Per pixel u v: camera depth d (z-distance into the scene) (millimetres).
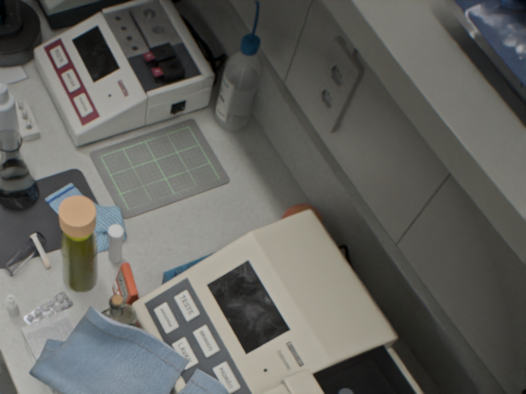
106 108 1268
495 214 610
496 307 974
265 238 1038
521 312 938
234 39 1327
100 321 1003
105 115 1264
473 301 1009
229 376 1000
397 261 1108
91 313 1003
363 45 689
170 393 1067
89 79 1296
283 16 1192
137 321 1095
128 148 1307
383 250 1124
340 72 1099
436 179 990
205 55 1406
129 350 1035
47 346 1064
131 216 1244
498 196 601
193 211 1258
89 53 1313
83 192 1260
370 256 1162
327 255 1030
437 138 640
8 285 1176
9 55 1350
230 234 1240
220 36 1373
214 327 1029
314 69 1160
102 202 1257
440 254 1035
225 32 1350
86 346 1047
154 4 1353
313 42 1140
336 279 1013
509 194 595
